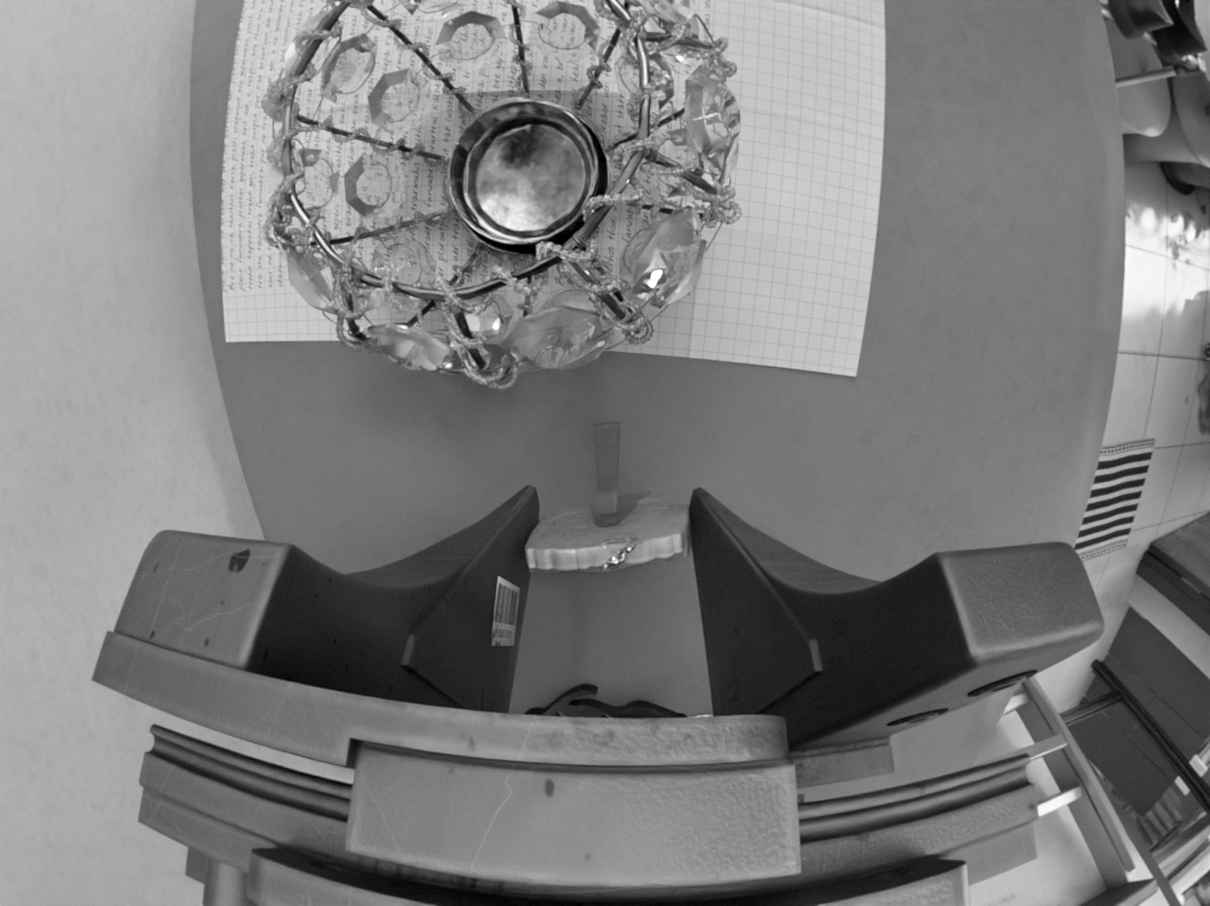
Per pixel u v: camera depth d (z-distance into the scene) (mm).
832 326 157
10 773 62
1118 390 966
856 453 173
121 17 91
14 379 88
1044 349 154
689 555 190
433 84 132
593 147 128
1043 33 107
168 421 163
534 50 128
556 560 112
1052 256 141
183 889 111
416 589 65
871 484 177
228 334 162
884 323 156
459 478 181
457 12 122
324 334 162
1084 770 517
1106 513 1092
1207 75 417
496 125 136
